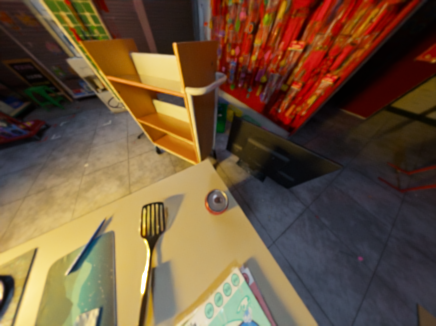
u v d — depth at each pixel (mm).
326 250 789
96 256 245
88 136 1638
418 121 2040
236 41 1371
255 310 189
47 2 571
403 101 2343
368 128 1850
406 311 599
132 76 687
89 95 2714
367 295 643
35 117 2012
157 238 267
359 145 1555
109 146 1497
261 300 200
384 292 649
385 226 886
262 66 1230
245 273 224
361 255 767
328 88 783
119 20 3315
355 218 929
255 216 946
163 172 1231
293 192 1087
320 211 969
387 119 2068
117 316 192
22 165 1271
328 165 644
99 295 207
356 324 575
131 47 700
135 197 338
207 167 415
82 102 2441
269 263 242
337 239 832
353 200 1032
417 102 2209
